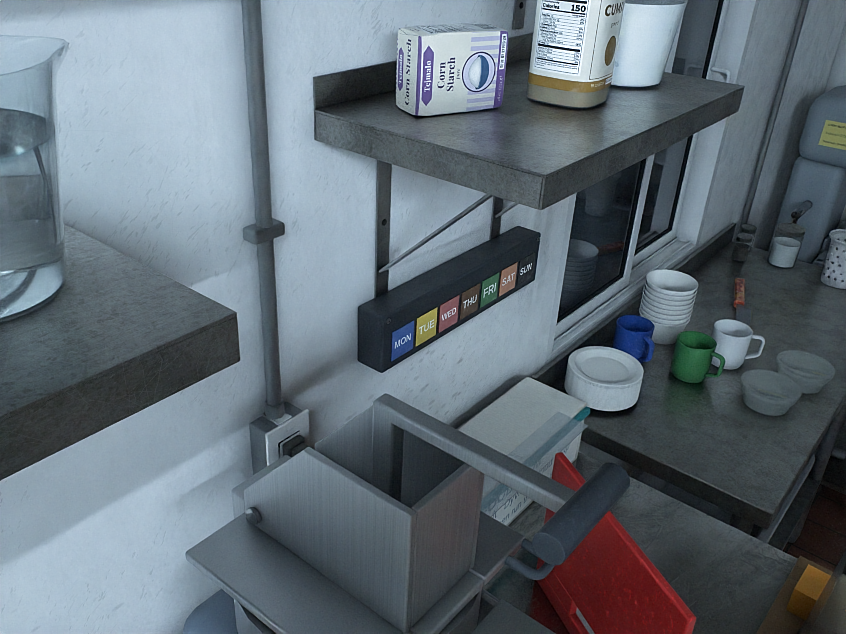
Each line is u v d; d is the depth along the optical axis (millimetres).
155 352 429
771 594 1227
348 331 1062
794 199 2502
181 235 788
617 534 980
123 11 662
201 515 958
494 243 1254
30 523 767
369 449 788
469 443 623
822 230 2492
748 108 2120
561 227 1471
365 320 1052
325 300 1001
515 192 738
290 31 807
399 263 1100
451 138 796
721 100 1014
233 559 753
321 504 697
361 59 902
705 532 1337
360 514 663
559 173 730
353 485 654
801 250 2545
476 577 747
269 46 793
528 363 1569
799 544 2579
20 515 755
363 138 837
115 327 444
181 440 887
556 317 1599
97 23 649
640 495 1410
